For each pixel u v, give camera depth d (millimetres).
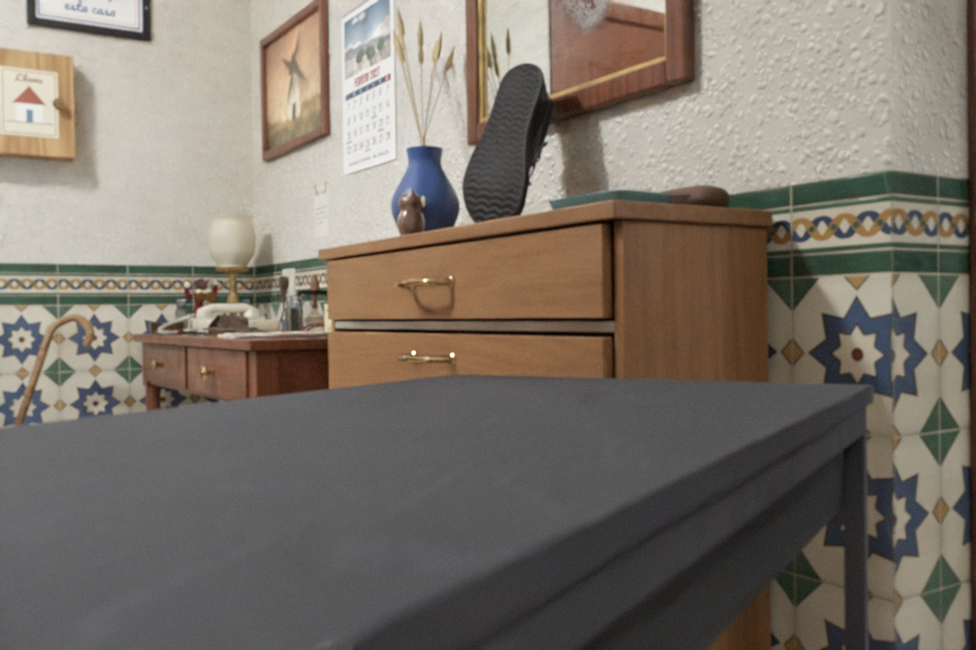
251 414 735
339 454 517
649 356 1160
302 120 2710
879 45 1138
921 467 1162
